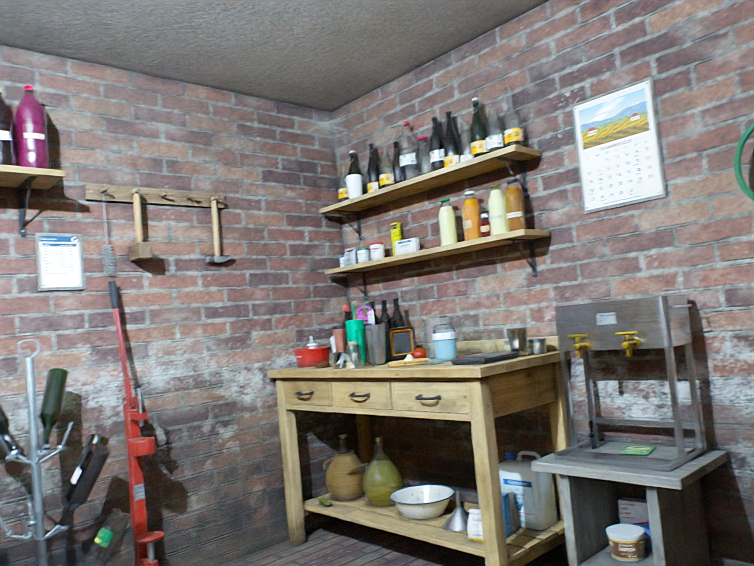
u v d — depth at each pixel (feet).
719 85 6.863
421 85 10.153
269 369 10.367
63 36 8.093
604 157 7.848
